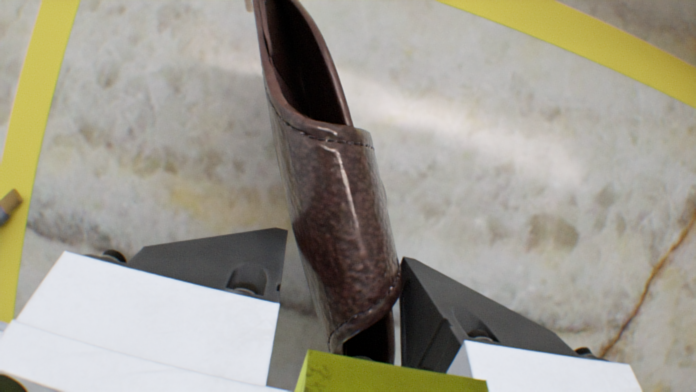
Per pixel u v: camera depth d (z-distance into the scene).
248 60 0.227
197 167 0.231
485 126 0.235
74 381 0.068
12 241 0.230
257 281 0.114
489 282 0.243
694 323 0.251
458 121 0.234
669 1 0.233
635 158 0.240
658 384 0.254
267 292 0.104
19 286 0.233
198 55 0.226
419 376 0.074
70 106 0.225
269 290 0.106
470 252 0.241
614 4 0.232
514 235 0.241
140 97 0.227
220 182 0.232
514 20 0.230
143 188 0.231
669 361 0.253
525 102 0.235
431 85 0.232
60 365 0.069
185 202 0.233
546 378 0.096
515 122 0.235
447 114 0.234
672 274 0.247
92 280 0.087
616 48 0.234
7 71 0.222
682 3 0.233
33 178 0.228
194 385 0.074
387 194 0.236
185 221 0.233
